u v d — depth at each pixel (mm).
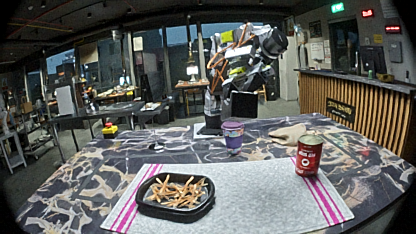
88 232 347
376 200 321
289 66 5173
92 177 609
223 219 406
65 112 1651
